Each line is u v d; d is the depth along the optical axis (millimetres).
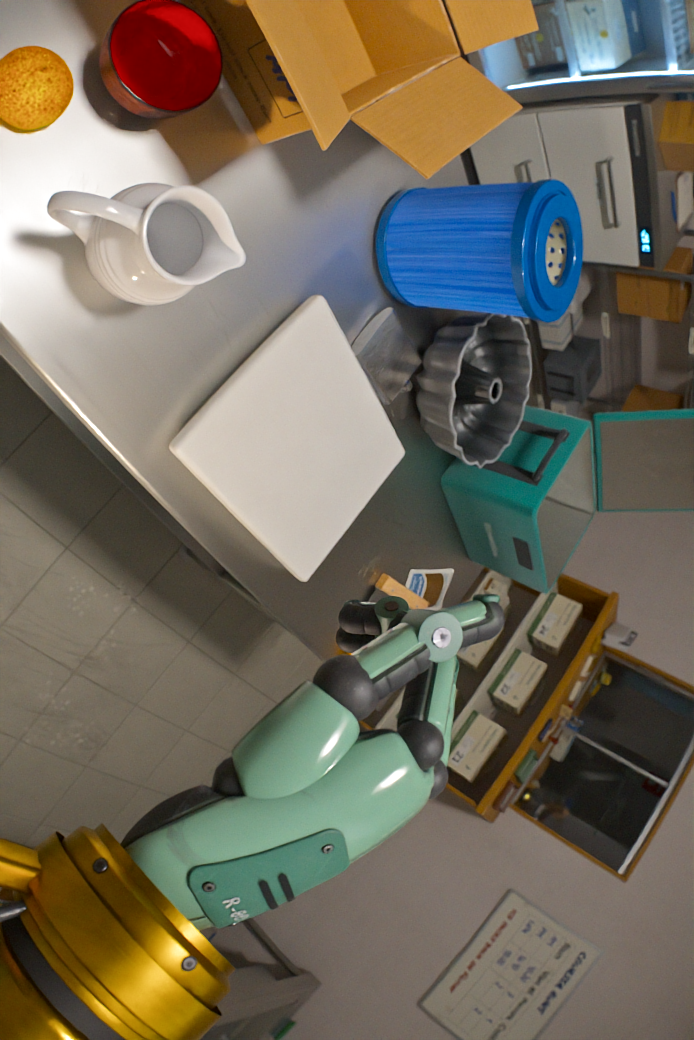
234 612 1885
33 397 1133
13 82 274
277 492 639
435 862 2020
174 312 493
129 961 83
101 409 479
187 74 369
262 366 554
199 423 529
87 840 106
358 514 822
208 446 545
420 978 1738
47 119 314
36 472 1207
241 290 536
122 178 398
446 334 744
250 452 587
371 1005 1728
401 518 909
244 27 344
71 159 359
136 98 321
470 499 922
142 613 1598
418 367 795
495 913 1787
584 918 1649
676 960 1405
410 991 1716
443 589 1081
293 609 794
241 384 545
